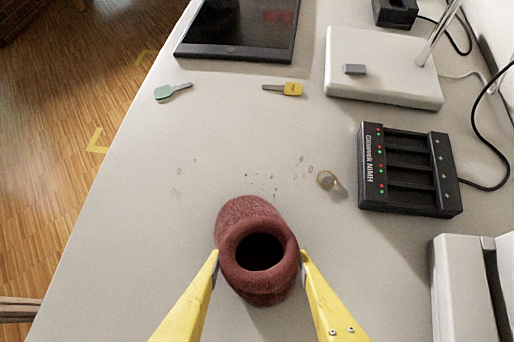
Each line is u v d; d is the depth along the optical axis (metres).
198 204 0.272
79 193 1.277
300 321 0.218
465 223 0.253
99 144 1.421
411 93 0.311
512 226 0.249
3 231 1.181
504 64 0.339
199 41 0.386
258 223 0.177
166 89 0.348
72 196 1.270
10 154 1.409
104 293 0.230
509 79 0.328
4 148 1.432
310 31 0.407
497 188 0.267
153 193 0.279
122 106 1.552
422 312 0.215
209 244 0.252
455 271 0.203
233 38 0.387
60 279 0.235
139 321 0.218
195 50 0.376
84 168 1.348
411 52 0.349
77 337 0.211
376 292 0.226
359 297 0.225
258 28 0.398
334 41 0.360
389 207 0.250
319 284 0.140
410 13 0.383
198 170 0.291
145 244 0.253
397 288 0.227
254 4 0.434
